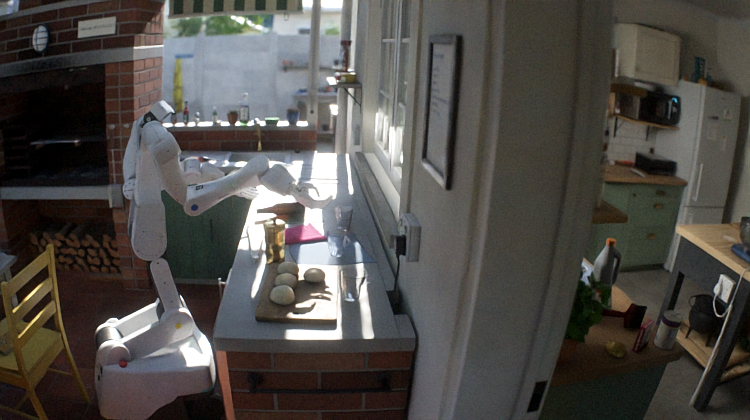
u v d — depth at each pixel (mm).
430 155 1326
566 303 1010
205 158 3276
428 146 1347
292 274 1700
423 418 1358
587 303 1186
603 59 842
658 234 3828
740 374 2100
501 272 963
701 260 2292
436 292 1275
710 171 3589
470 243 1011
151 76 3232
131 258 3249
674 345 1330
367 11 2660
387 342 1423
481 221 953
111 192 3048
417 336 1476
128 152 2022
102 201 3667
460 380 1044
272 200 2566
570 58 836
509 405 1091
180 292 3373
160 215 1907
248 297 1597
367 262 1906
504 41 815
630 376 1310
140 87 3009
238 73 8301
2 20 2530
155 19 3166
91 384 2266
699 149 3502
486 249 942
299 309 1510
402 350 1438
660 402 2277
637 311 1432
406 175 1615
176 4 3312
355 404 1510
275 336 1392
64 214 3655
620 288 3688
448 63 1139
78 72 2796
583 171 913
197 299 3303
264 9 3419
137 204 1887
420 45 1445
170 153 1687
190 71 8174
